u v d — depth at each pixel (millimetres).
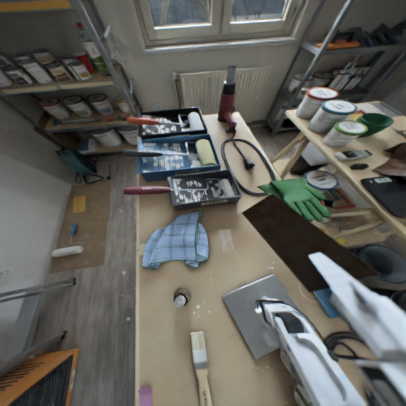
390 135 723
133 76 1274
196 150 666
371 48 1091
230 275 408
